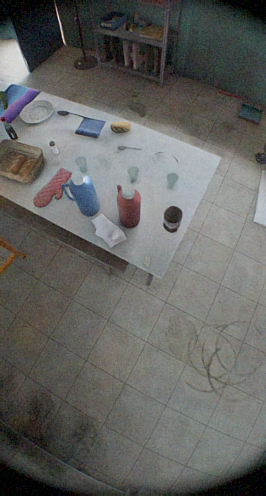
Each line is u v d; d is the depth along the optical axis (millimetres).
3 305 1739
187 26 2058
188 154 1284
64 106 1432
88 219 1154
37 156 1267
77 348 1635
